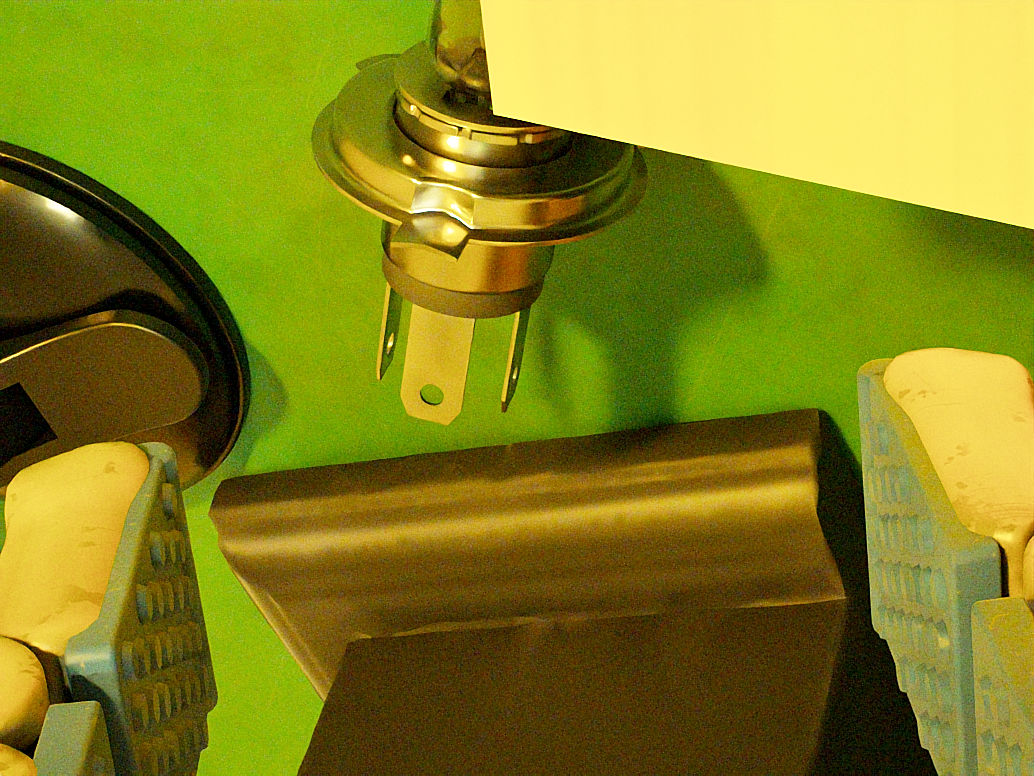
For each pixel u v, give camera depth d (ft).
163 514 0.679
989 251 1.141
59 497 0.665
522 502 1.285
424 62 1.074
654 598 1.272
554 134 1.051
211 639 1.520
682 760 1.202
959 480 0.620
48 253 1.263
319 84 1.182
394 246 1.019
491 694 1.287
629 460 1.261
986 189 0.769
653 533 1.247
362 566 1.324
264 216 1.253
